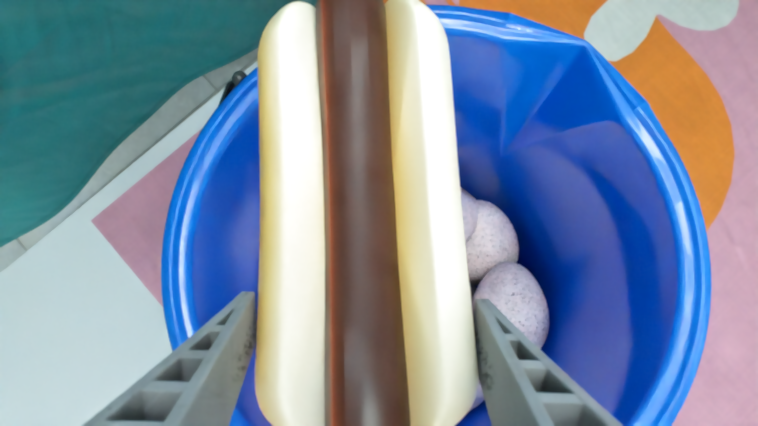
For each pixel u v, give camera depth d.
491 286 0.396
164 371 0.112
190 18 0.478
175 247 0.263
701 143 0.548
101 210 0.542
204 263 0.283
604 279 0.336
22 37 0.371
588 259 0.358
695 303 0.257
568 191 0.360
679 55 0.565
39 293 0.528
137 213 0.540
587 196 0.340
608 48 0.567
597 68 0.283
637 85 0.559
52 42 0.394
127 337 0.519
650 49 0.566
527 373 0.117
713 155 0.545
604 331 0.323
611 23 0.572
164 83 0.537
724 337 0.513
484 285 0.403
